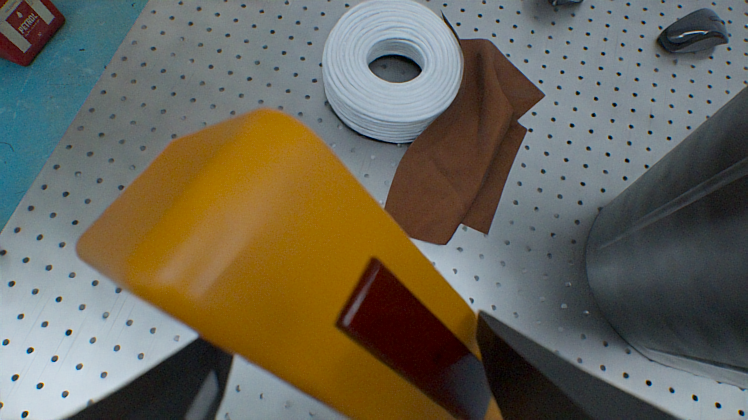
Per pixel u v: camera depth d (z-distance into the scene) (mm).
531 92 524
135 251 71
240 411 387
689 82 551
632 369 428
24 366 385
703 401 424
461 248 455
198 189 76
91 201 437
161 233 71
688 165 304
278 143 81
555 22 564
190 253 69
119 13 1514
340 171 89
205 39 511
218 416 385
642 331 385
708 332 298
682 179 306
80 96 1399
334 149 479
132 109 474
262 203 77
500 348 105
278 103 491
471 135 496
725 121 280
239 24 522
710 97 546
